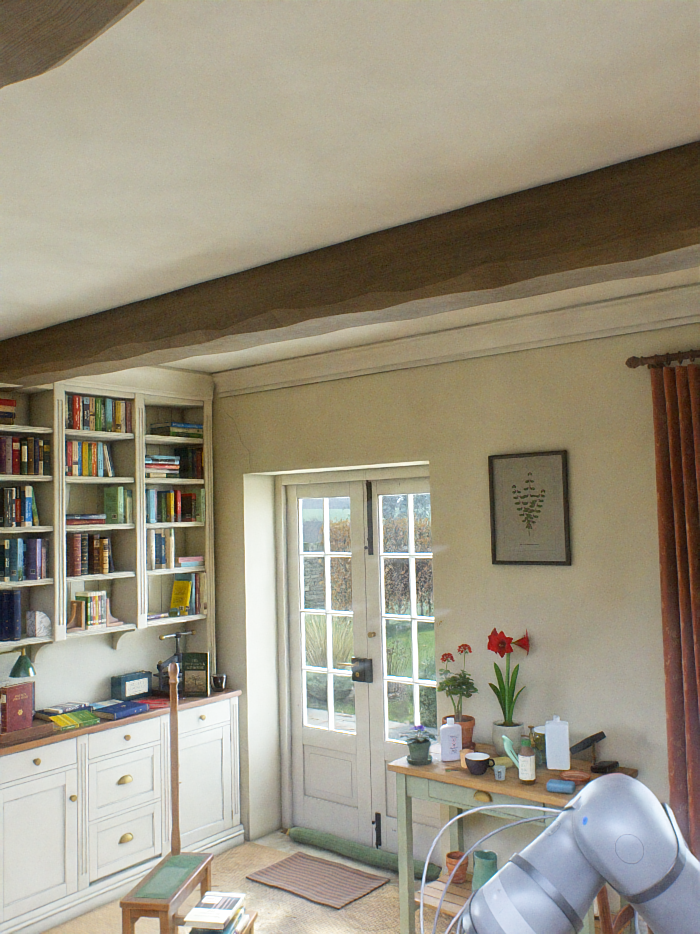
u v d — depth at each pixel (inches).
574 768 136.56
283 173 83.17
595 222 84.30
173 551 187.64
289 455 185.74
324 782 192.44
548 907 47.42
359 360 172.08
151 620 184.27
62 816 155.46
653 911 45.41
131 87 65.91
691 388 124.77
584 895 48.96
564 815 51.49
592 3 56.56
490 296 97.60
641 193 81.40
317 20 57.66
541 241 87.69
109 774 163.76
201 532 198.57
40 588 167.67
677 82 67.39
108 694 183.50
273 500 201.81
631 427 138.37
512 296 97.90
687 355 128.94
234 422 196.95
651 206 80.79
